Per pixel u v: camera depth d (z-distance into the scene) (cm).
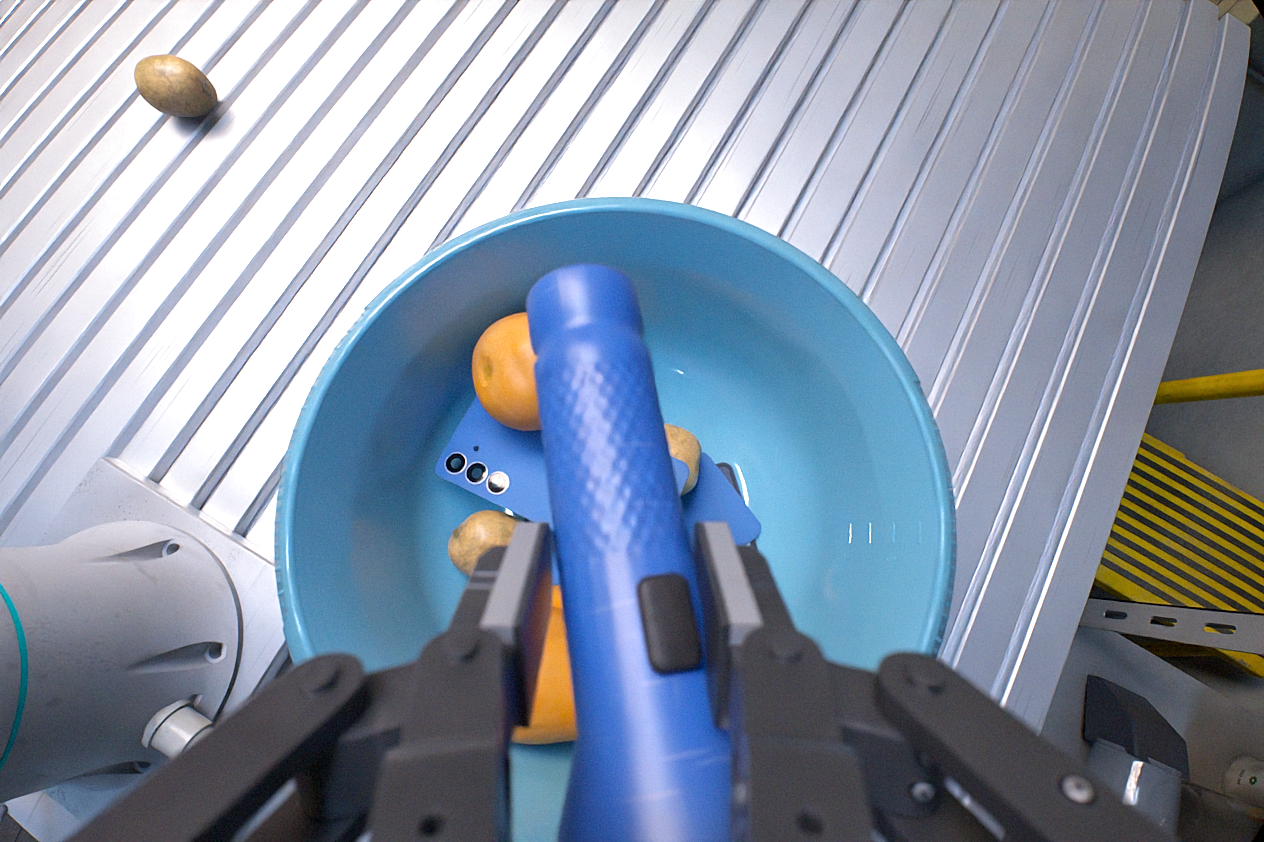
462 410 37.0
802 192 45.7
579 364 13.1
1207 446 95.5
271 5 48.1
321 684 7.5
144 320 41.4
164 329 41.3
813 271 28.0
